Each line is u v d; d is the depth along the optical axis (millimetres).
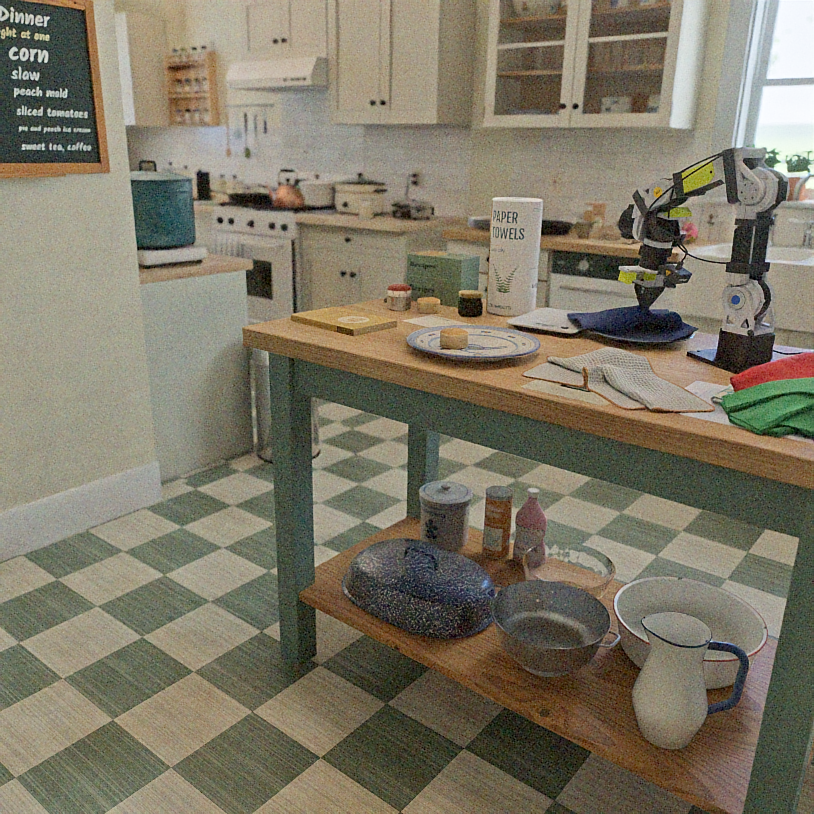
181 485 3061
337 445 3502
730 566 2534
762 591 2392
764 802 1255
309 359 1629
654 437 1179
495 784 1645
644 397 1243
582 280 3470
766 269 1461
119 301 2627
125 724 1796
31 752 1708
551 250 3529
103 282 2566
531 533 2045
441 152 4468
